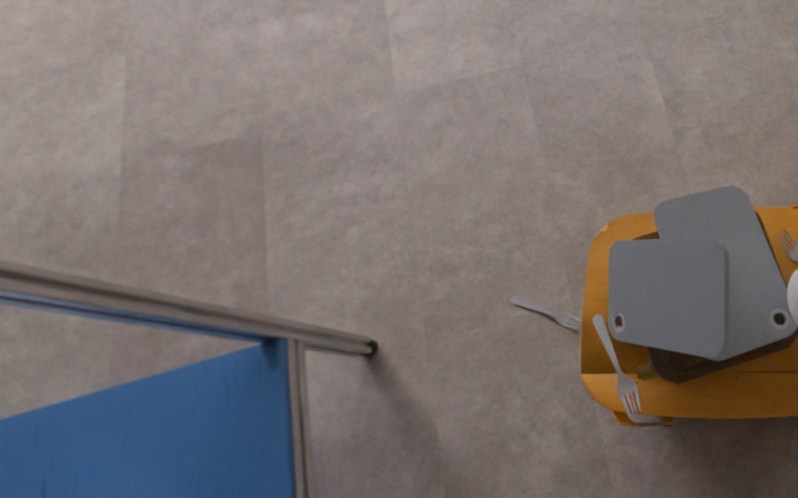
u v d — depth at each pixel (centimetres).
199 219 109.5
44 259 106.4
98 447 74.9
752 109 119.6
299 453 76.9
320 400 99.1
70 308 56.1
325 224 109.6
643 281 71.7
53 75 119.3
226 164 113.3
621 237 82.2
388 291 105.6
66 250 107.0
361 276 106.4
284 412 76.7
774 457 97.3
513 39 124.3
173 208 110.1
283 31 123.9
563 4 127.6
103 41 122.2
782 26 126.7
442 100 119.0
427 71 121.2
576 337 103.4
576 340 103.2
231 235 108.6
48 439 75.1
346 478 95.1
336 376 100.4
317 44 122.9
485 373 101.0
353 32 124.1
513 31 125.0
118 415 76.2
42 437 75.2
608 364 76.3
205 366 78.5
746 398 75.2
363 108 118.0
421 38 123.9
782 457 97.4
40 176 111.8
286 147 114.8
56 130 115.1
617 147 116.1
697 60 123.3
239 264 106.7
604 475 95.9
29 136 114.6
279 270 106.5
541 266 107.6
